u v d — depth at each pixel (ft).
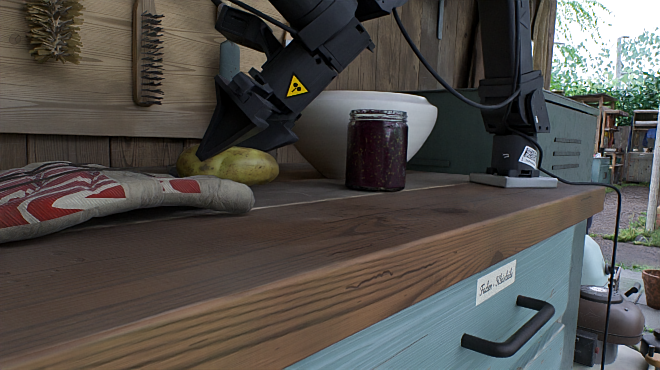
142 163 2.585
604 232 16.578
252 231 0.927
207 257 0.719
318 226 1.006
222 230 0.926
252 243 0.824
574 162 3.748
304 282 0.650
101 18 2.276
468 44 5.631
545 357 2.025
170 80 2.590
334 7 1.369
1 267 0.629
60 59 2.063
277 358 0.623
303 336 0.660
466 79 5.683
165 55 2.553
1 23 1.968
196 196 0.977
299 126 2.090
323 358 0.808
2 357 0.384
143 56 2.383
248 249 0.779
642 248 14.169
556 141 3.246
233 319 0.557
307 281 0.655
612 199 27.675
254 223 1.013
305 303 0.656
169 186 0.935
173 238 0.840
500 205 1.470
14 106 2.033
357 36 1.448
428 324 1.111
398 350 1.010
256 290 0.585
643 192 32.988
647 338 5.254
